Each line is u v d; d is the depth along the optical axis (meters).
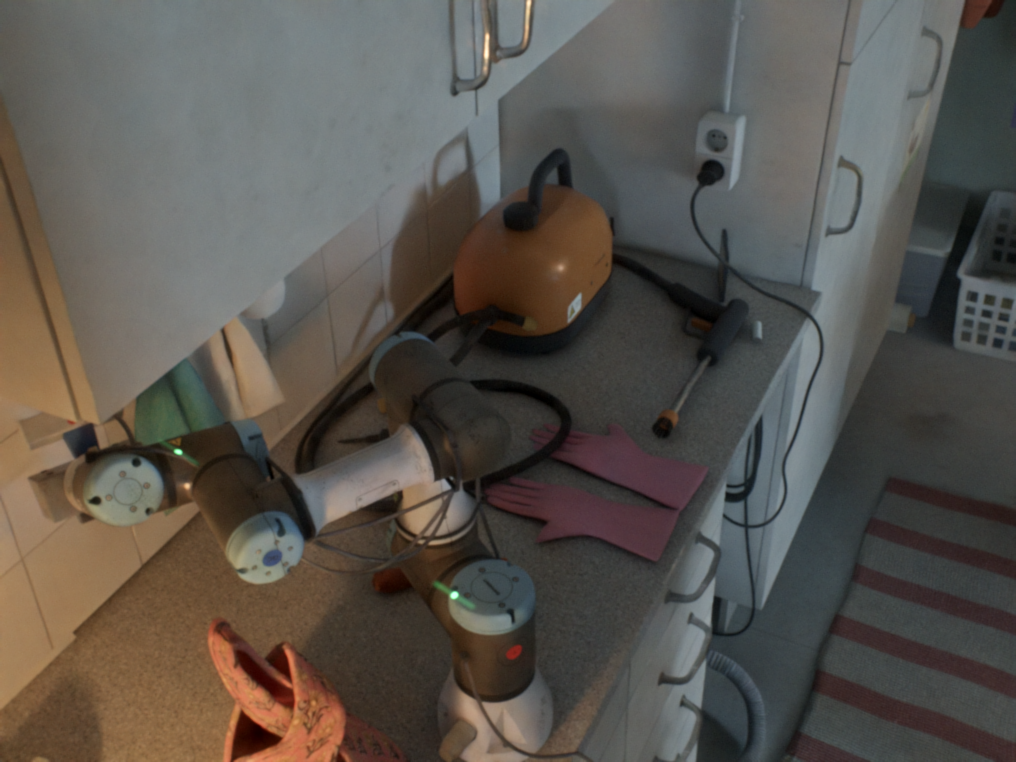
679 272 2.148
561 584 1.544
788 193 2.024
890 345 3.533
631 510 1.637
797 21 1.866
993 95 3.631
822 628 2.677
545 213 1.936
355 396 1.840
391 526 1.376
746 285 2.111
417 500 1.283
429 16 1.186
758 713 2.412
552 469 1.723
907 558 2.836
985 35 3.553
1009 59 3.561
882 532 2.903
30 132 0.779
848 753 2.415
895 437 3.199
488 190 2.225
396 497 1.609
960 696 2.530
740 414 1.822
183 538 1.620
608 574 1.558
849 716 2.481
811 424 2.551
